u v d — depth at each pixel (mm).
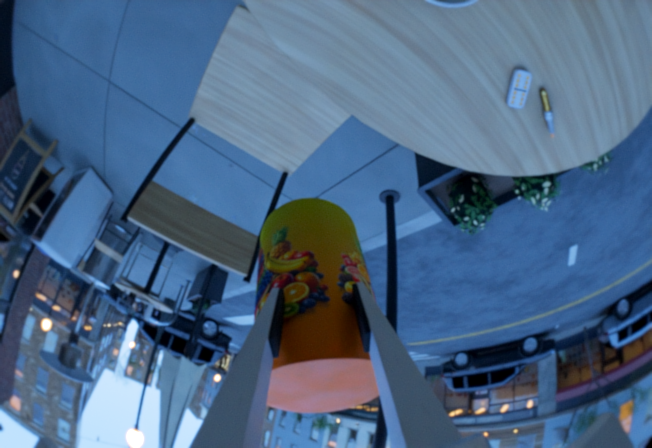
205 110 610
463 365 6868
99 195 1685
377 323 75
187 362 1556
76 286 11461
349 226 172
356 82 248
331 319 92
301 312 96
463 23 165
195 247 528
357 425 12089
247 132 660
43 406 4966
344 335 86
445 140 285
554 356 6571
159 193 522
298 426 19090
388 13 179
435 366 11834
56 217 1228
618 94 117
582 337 5746
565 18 100
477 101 230
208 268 2775
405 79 234
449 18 166
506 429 6209
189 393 1481
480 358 6515
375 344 66
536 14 119
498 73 194
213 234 570
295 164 735
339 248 136
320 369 79
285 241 143
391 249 1187
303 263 122
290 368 78
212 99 580
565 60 140
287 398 92
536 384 7788
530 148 253
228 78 527
